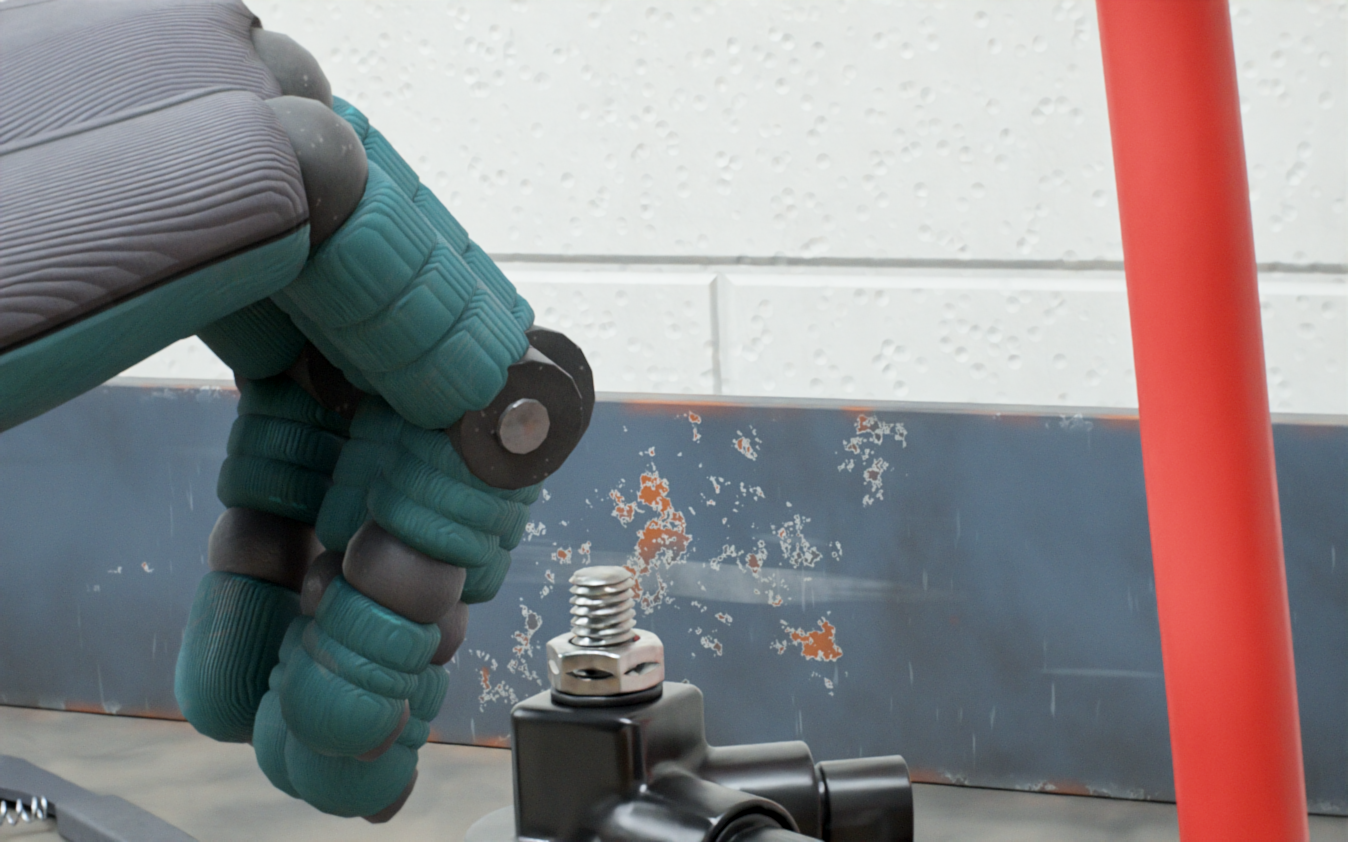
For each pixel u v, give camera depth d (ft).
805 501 2.657
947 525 2.609
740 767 1.361
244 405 1.274
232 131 1.019
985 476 2.589
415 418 1.098
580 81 2.876
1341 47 2.593
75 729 2.936
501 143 2.917
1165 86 1.319
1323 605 2.490
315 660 1.117
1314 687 2.503
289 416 1.263
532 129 2.902
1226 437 1.342
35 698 3.010
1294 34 2.607
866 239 2.786
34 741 2.900
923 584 2.625
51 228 0.988
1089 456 2.550
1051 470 2.565
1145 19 1.317
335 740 1.118
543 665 2.781
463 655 2.812
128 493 2.932
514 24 2.894
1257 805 1.360
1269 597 1.356
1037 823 2.532
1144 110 1.323
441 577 1.113
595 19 2.861
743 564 2.688
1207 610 1.352
